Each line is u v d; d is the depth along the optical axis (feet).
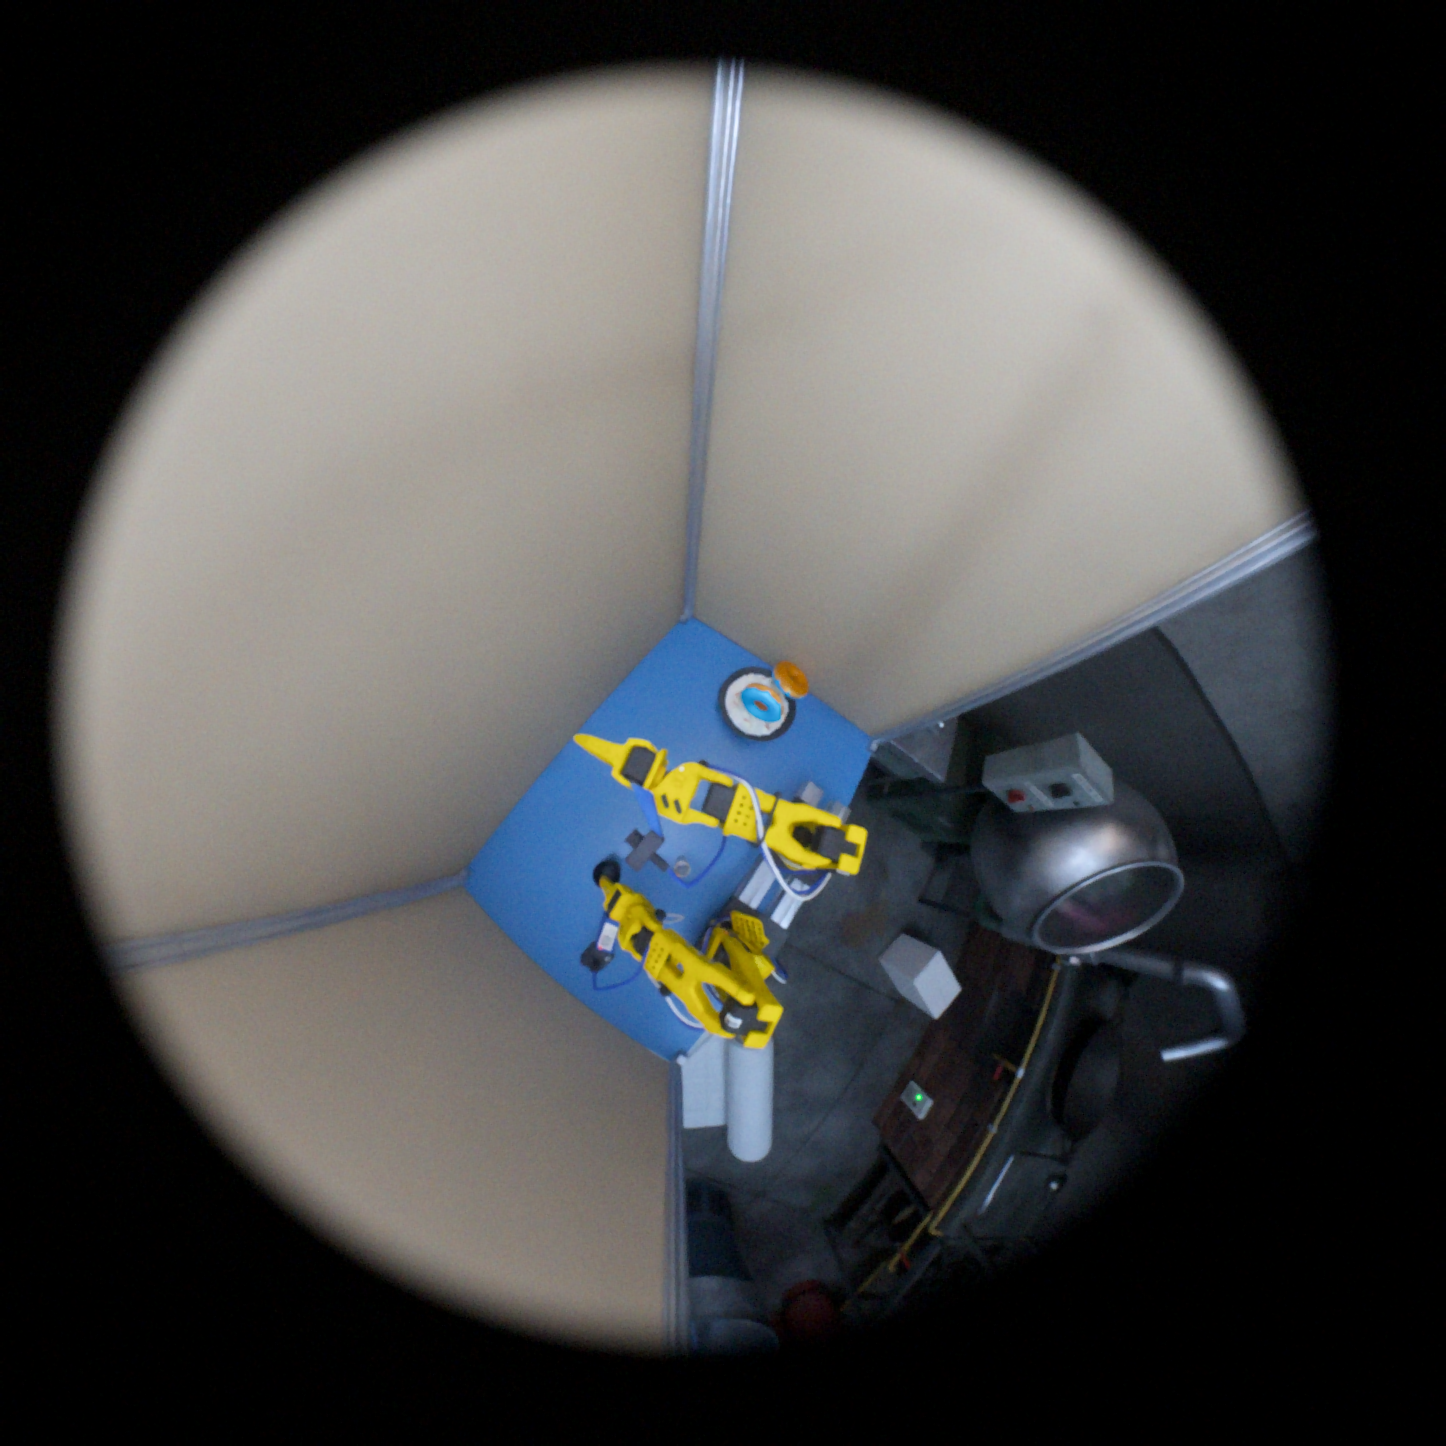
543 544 0.825
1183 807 1.394
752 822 0.835
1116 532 0.367
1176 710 1.193
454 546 0.579
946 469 0.612
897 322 0.382
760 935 1.315
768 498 1.118
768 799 0.891
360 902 0.747
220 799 0.260
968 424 0.479
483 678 0.937
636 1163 0.504
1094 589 0.499
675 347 0.622
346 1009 0.423
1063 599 0.596
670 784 0.864
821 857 0.831
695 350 0.676
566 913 1.458
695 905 1.536
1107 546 0.406
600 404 0.620
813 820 0.888
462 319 0.252
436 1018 0.639
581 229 0.227
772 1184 1.937
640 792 0.781
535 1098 0.590
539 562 0.859
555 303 0.333
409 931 0.878
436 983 0.770
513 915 1.414
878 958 3.663
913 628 1.149
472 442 0.448
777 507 1.130
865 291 0.355
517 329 0.331
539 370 0.434
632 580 1.399
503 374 0.387
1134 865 0.846
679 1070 1.055
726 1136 2.397
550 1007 1.080
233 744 0.275
